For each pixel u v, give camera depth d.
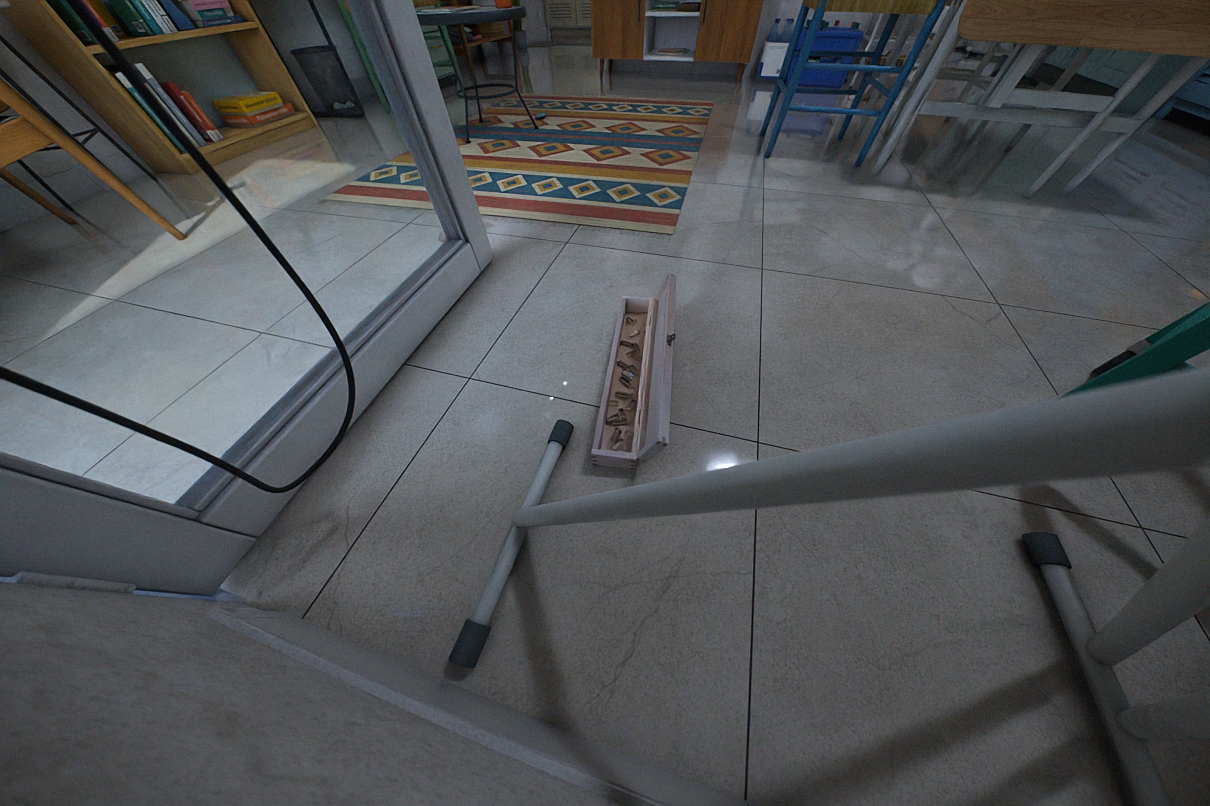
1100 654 0.345
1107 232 1.007
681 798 0.284
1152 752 0.335
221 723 0.193
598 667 0.391
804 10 1.235
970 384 0.642
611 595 0.436
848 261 0.908
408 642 0.407
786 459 0.167
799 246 0.958
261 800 0.152
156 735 0.165
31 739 0.135
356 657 0.356
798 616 0.418
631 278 0.869
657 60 2.562
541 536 0.482
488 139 1.597
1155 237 0.990
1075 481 0.519
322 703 0.259
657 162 1.368
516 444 0.574
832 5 1.026
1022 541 0.467
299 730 0.215
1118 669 0.378
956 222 1.043
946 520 0.487
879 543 0.469
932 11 0.982
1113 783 0.323
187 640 0.277
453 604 0.431
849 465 0.141
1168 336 0.429
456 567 0.458
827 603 0.426
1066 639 0.397
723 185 1.227
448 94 2.257
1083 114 0.987
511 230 1.038
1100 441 0.091
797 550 0.466
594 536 0.481
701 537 0.478
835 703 0.368
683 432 0.584
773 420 0.597
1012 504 0.499
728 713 0.365
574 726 0.360
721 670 0.387
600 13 2.187
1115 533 0.470
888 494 0.135
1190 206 1.127
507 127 1.716
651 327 0.680
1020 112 1.023
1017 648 0.393
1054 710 0.358
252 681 0.252
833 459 0.147
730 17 2.050
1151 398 0.086
